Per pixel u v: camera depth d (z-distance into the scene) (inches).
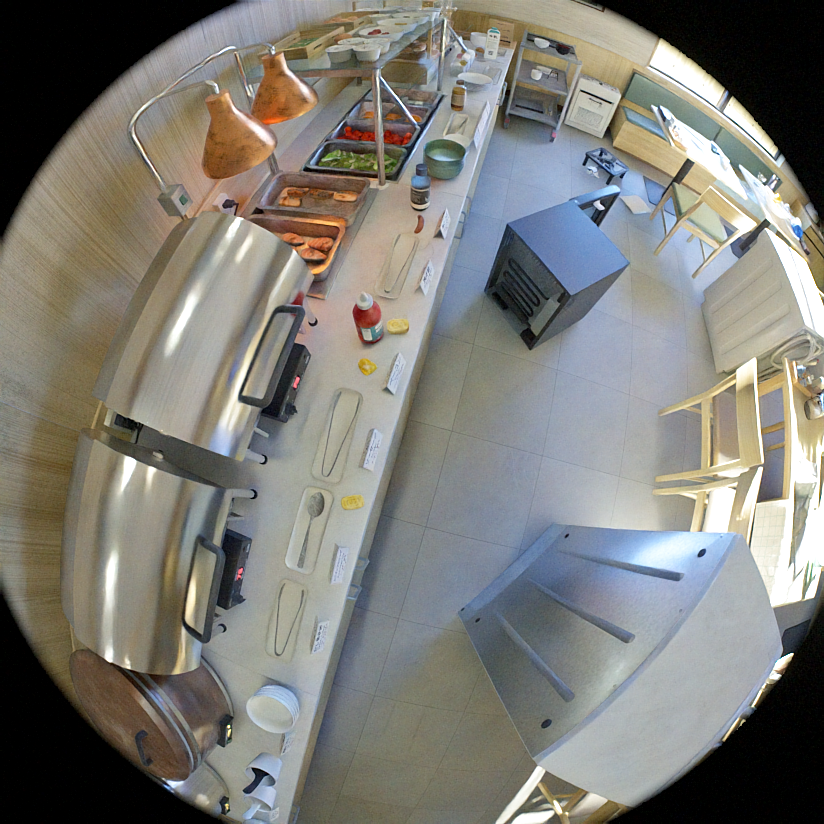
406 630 58.60
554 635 31.25
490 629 43.51
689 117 66.56
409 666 56.82
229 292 20.88
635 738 15.68
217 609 28.17
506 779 48.83
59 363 20.00
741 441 40.29
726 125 58.76
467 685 55.89
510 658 33.15
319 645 27.10
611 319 73.92
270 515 30.58
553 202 82.04
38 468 18.66
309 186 38.39
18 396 15.43
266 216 34.78
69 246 16.91
